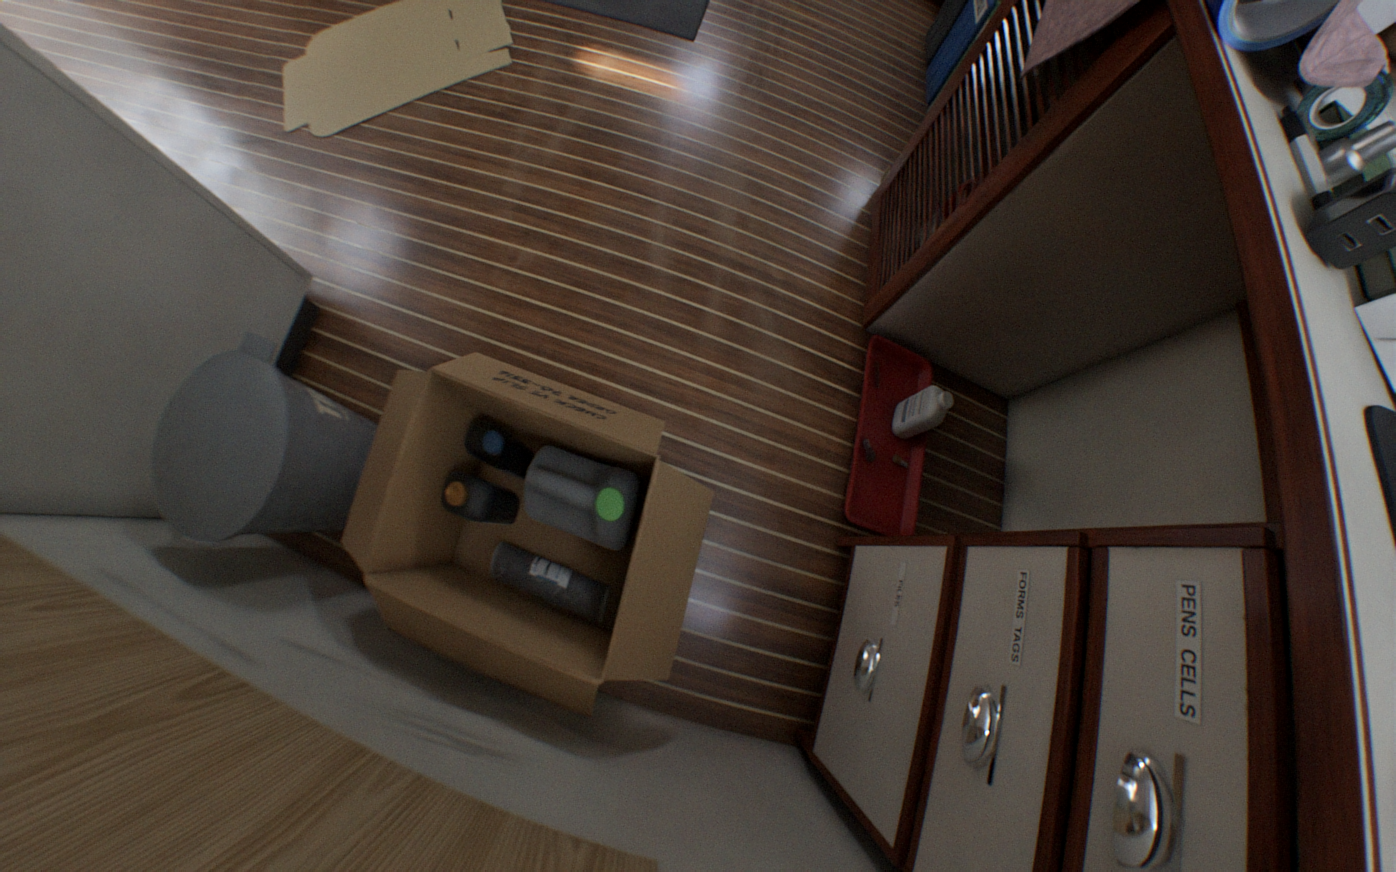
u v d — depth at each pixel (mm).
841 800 626
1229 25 243
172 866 185
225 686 337
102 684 263
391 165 997
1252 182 219
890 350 1000
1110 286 596
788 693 838
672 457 916
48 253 395
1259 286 209
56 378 429
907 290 843
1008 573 409
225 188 937
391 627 593
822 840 500
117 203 454
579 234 1001
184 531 466
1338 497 159
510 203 1002
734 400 955
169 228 529
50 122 366
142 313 520
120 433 521
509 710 599
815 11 1291
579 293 969
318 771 305
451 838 306
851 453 959
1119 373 715
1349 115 232
